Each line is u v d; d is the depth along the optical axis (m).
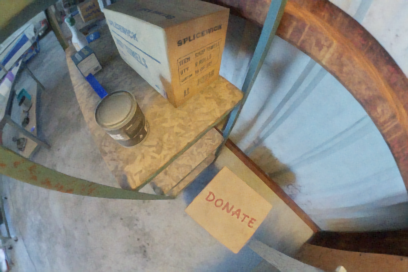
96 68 0.515
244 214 0.732
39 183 0.094
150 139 0.402
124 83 0.497
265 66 0.587
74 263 0.727
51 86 1.735
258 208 0.747
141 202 1.110
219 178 0.824
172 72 0.318
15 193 0.873
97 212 1.028
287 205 1.113
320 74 0.415
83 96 0.471
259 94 0.725
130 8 0.292
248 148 1.238
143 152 0.384
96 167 1.214
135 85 0.492
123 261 0.854
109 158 0.371
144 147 0.390
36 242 0.680
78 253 0.799
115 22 0.337
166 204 1.116
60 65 2.003
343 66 0.202
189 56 0.315
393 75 0.144
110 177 1.184
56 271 0.588
